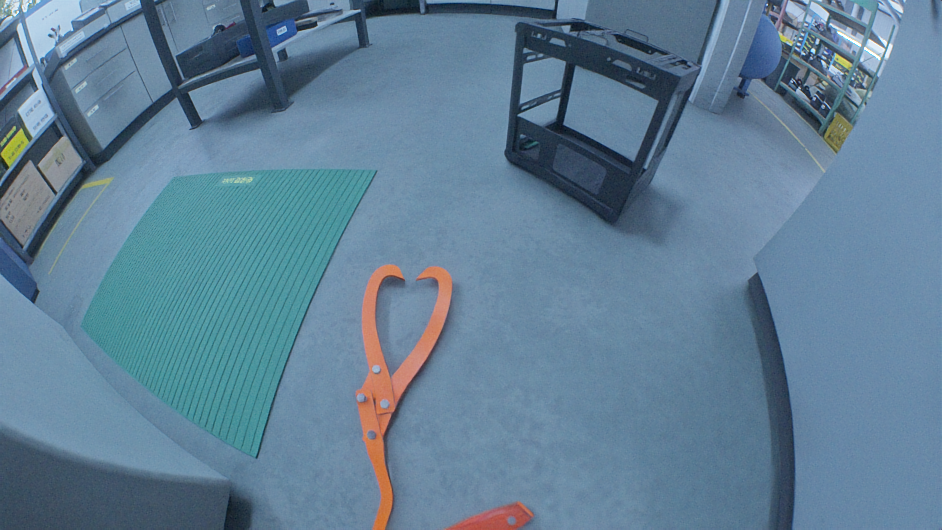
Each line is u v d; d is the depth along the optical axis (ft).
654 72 0.964
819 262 0.816
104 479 0.258
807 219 0.895
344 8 5.599
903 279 0.323
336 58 3.734
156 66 3.286
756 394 1.100
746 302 1.412
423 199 1.807
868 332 0.487
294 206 1.781
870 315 0.488
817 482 0.516
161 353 1.169
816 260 0.837
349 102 2.660
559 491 0.963
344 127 2.354
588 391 1.187
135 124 3.445
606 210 1.662
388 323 1.360
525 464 1.030
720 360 1.226
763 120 3.425
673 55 1.195
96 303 1.302
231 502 0.835
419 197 1.817
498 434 1.099
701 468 0.945
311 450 1.027
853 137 0.516
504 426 1.116
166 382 1.083
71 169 2.333
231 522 0.781
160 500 0.421
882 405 0.330
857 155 0.517
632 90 3.055
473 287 1.469
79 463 0.200
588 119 2.463
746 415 1.048
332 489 0.945
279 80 2.486
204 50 2.082
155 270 1.497
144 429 0.682
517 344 1.311
